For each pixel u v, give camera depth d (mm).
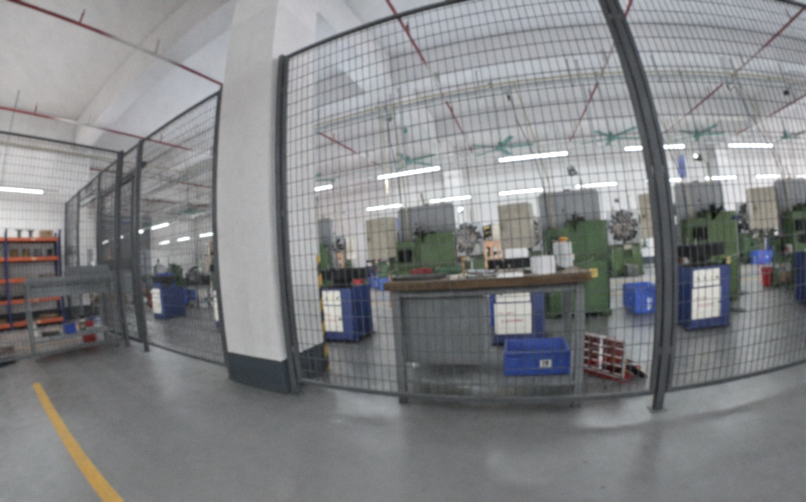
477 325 1790
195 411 1727
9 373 1573
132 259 3097
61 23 2261
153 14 2973
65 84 3510
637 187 8804
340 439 1512
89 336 3144
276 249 2180
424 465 1250
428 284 1814
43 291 2254
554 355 1682
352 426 1654
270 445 1425
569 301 1976
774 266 2725
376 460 1313
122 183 3357
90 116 4015
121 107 3989
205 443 1367
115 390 1841
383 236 4782
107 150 2979
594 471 978
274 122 2197
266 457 1310
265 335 2154
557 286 1593
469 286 1729
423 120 7154
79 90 3867
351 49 3912
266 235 2132
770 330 1590
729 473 623
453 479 1126
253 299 2191
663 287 1283
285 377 2124
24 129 3575
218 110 2407
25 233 3790
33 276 3930
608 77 3861
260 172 2157
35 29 2051
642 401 1395
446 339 1858
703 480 668
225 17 2814
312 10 2654
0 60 2058
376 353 3066
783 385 894
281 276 2115
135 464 1045
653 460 907
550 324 3470
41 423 1081
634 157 8799
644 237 3521
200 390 2082
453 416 1693
